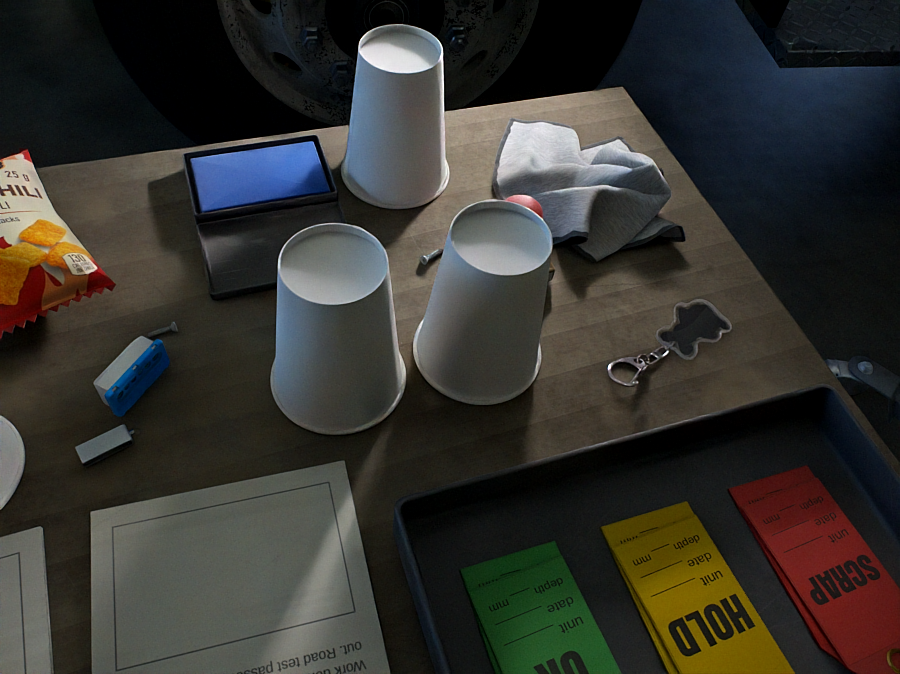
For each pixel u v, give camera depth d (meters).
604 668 0.402
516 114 0.688
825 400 0.498
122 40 1.391
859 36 1.561
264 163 0.602
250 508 0.443
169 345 0.510
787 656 0.419
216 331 0.520
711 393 0.524
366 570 0.427
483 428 0.492
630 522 0.455
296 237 0.425
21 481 0.446
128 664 0.389
